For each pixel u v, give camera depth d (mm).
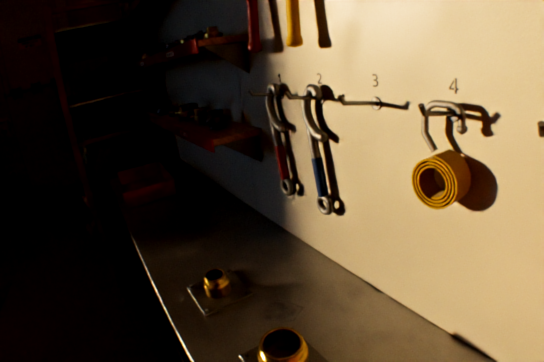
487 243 436
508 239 404
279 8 703
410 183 542
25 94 3433
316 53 649
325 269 787
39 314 1812
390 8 467
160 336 1634
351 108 614
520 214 380
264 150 960
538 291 372
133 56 2444
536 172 348
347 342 568
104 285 2097
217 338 615
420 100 478
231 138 895
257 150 980
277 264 831
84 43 2082
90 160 1856
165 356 1500
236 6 858
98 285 2100
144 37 1970
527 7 297
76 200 3723
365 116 589
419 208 539
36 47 3360
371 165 612
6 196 3289
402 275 614
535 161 346
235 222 1071
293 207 910
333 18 577
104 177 1876
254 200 1122
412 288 598
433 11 407
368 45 530
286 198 929
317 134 680
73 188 4030
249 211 1134
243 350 581
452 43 401
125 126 1912
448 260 508
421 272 569
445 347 511
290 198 910
